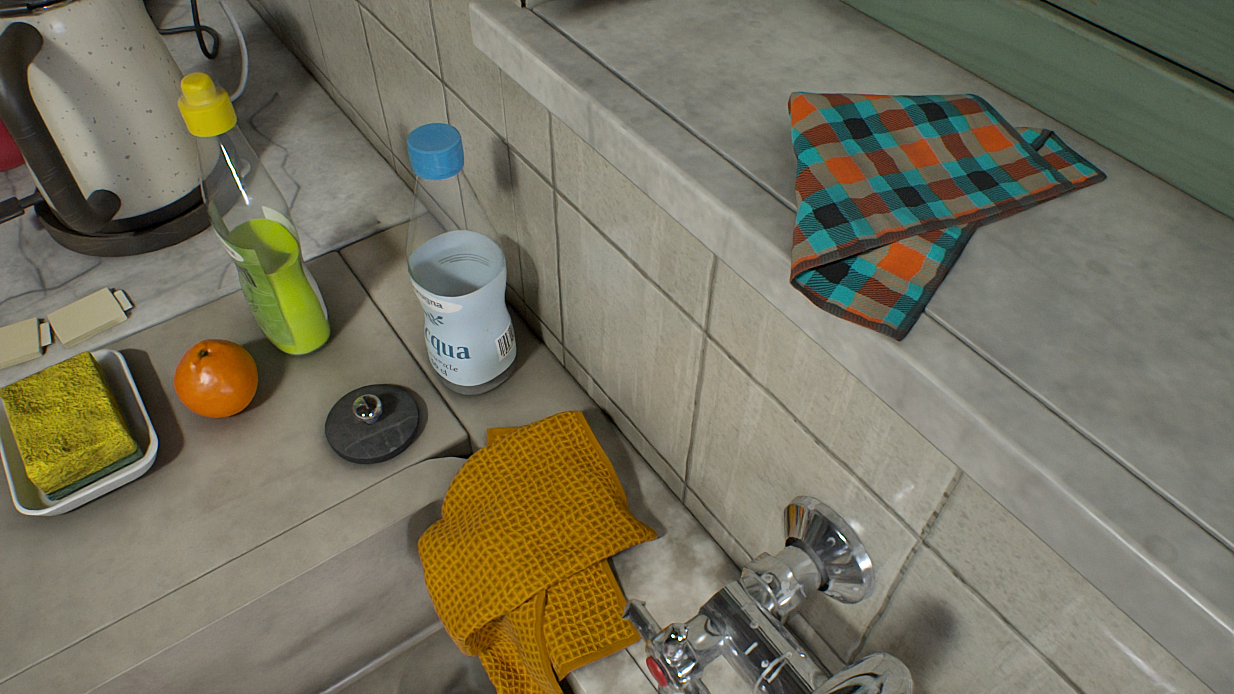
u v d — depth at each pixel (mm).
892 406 326
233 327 687
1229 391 299
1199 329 318
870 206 348
